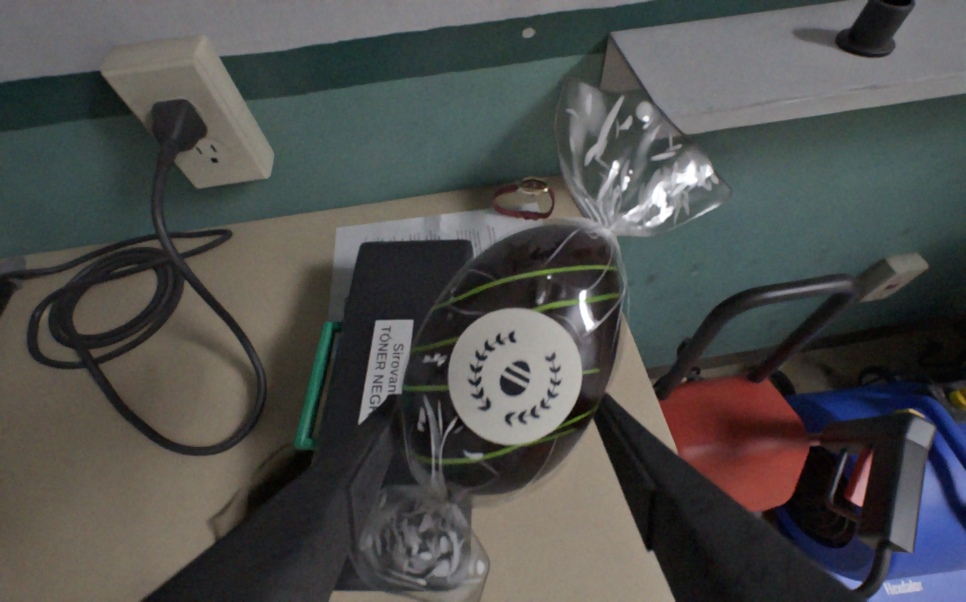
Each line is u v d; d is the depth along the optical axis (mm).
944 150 606
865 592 434
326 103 400
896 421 507
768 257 778
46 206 444
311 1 330
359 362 314
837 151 572
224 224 503
